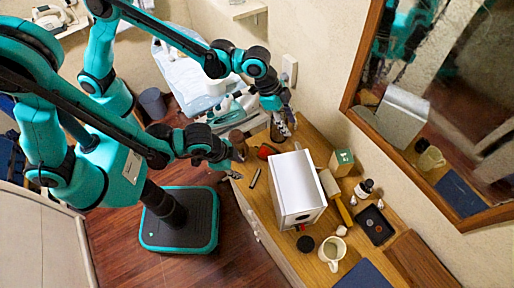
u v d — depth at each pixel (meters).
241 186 0.917
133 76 2.055
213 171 1.962
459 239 0.586
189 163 2.012
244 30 1.203
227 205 1.789
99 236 1.626
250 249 1.595
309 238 0.746
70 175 0.538
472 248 0.554
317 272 0.724
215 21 1.497
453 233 0.599
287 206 0.651
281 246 0.781
